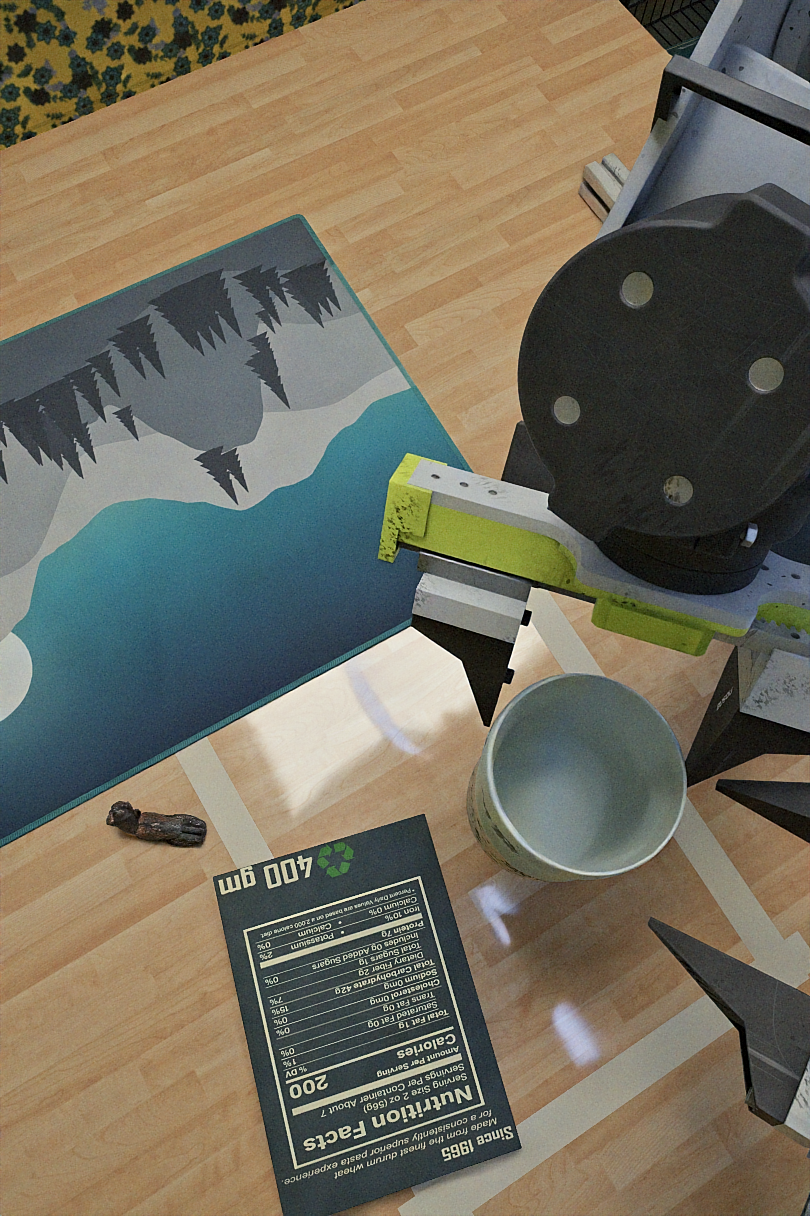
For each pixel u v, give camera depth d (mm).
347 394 661
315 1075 480
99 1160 495
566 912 544
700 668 598
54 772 564
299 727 579
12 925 535
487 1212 490
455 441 653
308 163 739
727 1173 499
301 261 702
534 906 545
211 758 571
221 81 768
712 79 154
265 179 732
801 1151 503
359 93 766
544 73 778
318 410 656
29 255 702
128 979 527
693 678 596
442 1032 488
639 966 534
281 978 496
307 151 743
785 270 142
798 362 147
